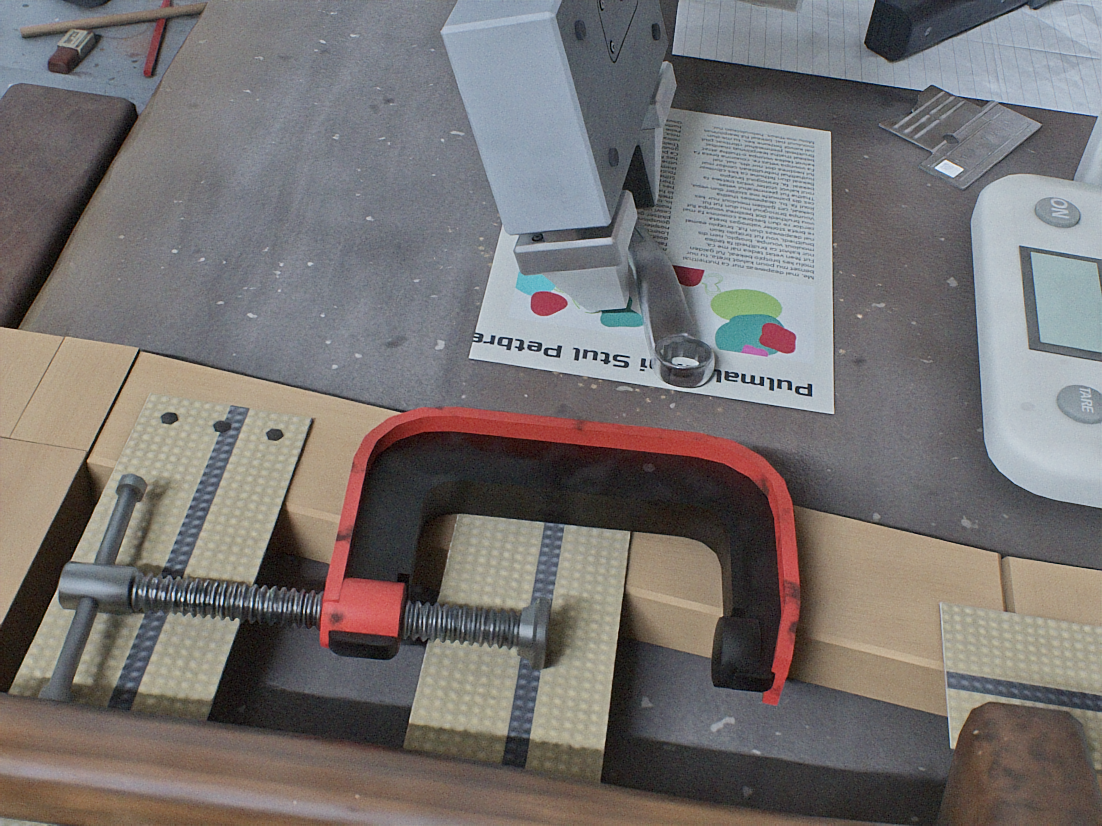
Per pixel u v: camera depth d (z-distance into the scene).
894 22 0.691
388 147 0.618
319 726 0.418
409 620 0.400
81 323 0.527
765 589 0.419
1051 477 0.491
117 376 0.477
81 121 0.617
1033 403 0.506
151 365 0.482
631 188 0.585
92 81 1.353
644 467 0.450
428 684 0.402
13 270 0.547
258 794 0.338
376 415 0.475
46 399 0.466
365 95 0.644
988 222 0.582
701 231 0.595
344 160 0.609
